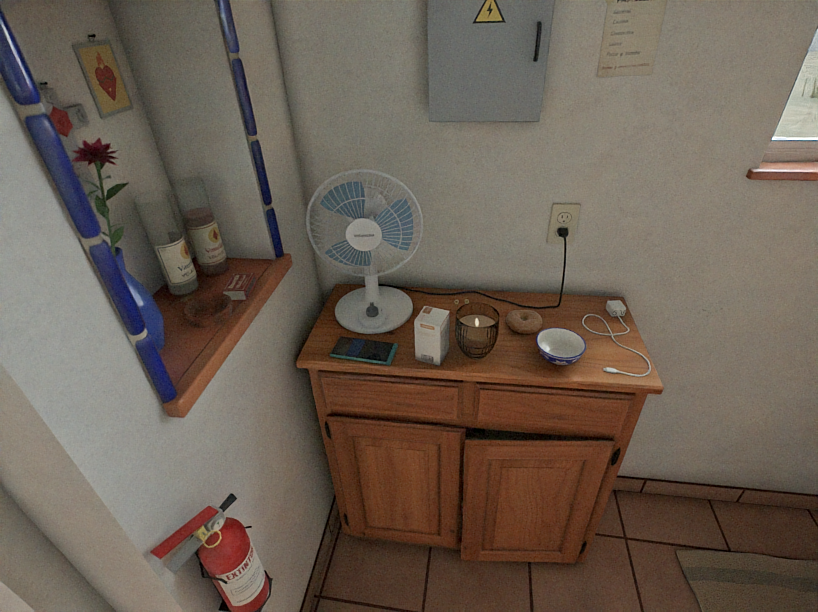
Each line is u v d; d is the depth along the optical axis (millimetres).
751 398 1413
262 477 1063
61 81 720
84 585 754
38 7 676
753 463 1572
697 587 1446
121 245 860
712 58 930
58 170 490
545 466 1160
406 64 1014
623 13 907
